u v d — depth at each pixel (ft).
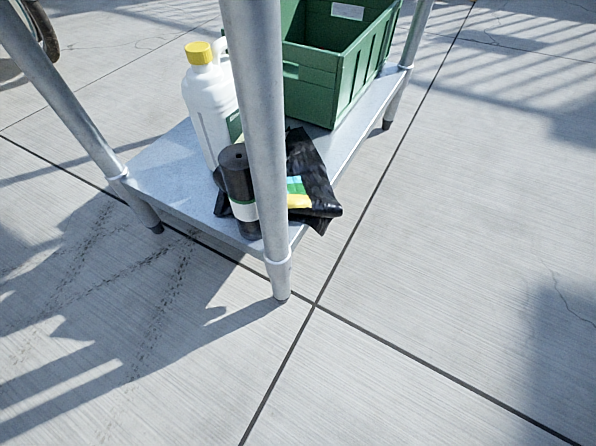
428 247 2.363
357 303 2.087
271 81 0.680
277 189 1.004
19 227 2.555
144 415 1.698
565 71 4.083
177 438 1.630
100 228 2.534
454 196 2.694
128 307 2.096
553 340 1.913
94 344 1.944
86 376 1.828
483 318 2.008
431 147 3.126
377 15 2.479
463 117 3.451
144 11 5.827
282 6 2.416
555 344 1.898
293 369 1.833
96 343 1.948
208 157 1.762
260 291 2.155
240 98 0.726
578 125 3.321
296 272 2.245
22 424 1.681
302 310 2.063
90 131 1.590
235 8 0.551
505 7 5.644
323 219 1.776
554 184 2.767
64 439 1.635
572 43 4.626
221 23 5.375
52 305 2.115
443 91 3.812
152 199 1.810
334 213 1.608
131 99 3.814
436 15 5.445
